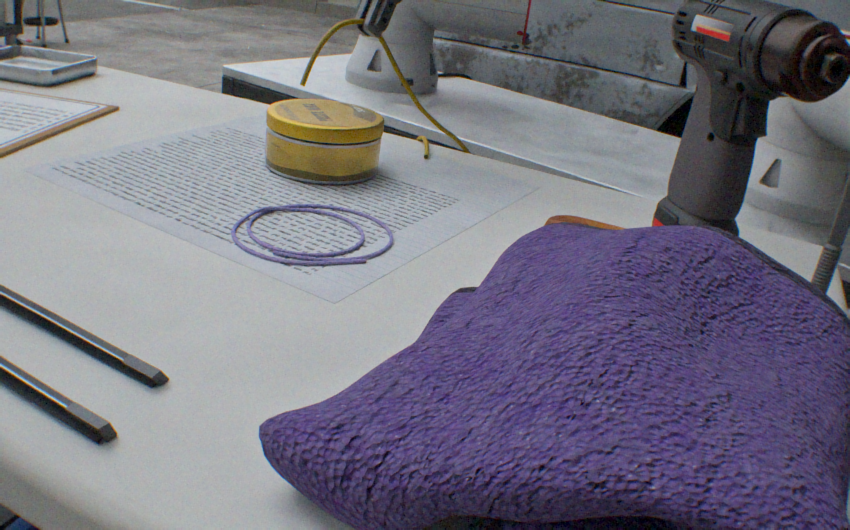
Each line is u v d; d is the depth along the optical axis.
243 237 0.534
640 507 0.225
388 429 0.280
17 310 0.396
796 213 0.826
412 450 0.267
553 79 1.755
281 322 0.434
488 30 1.121
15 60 0.955
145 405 0.346
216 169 0.659
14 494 0.310
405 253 0.545
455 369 0.313
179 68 4.463
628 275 0.343
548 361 0.286
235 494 0.302
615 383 0.268
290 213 0.587
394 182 0.687
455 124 1.012
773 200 0.835
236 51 5.174
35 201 0.545
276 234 0.547
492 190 0.702
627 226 0.661
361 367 0.402
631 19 1.660
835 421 0.310
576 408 0.260
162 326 0.412
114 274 0.459
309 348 0.412
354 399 0.304
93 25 5.586
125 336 0.397
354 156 0.654
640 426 0.251
